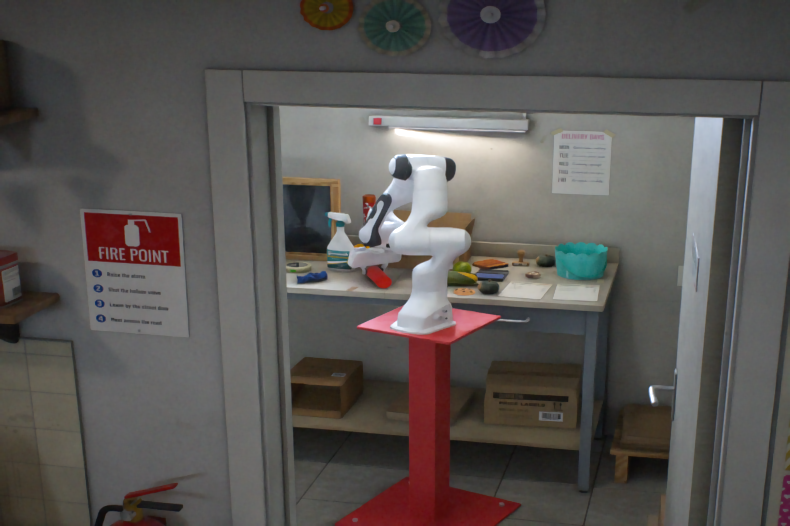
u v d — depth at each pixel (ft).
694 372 8.398
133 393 8.198
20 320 7.628
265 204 7.701
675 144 15.306
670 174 15.447
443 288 13.411
